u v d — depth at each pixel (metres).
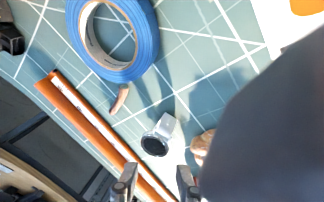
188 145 0.290
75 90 0.312
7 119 1.688
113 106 0.284
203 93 0.223
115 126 0.336
